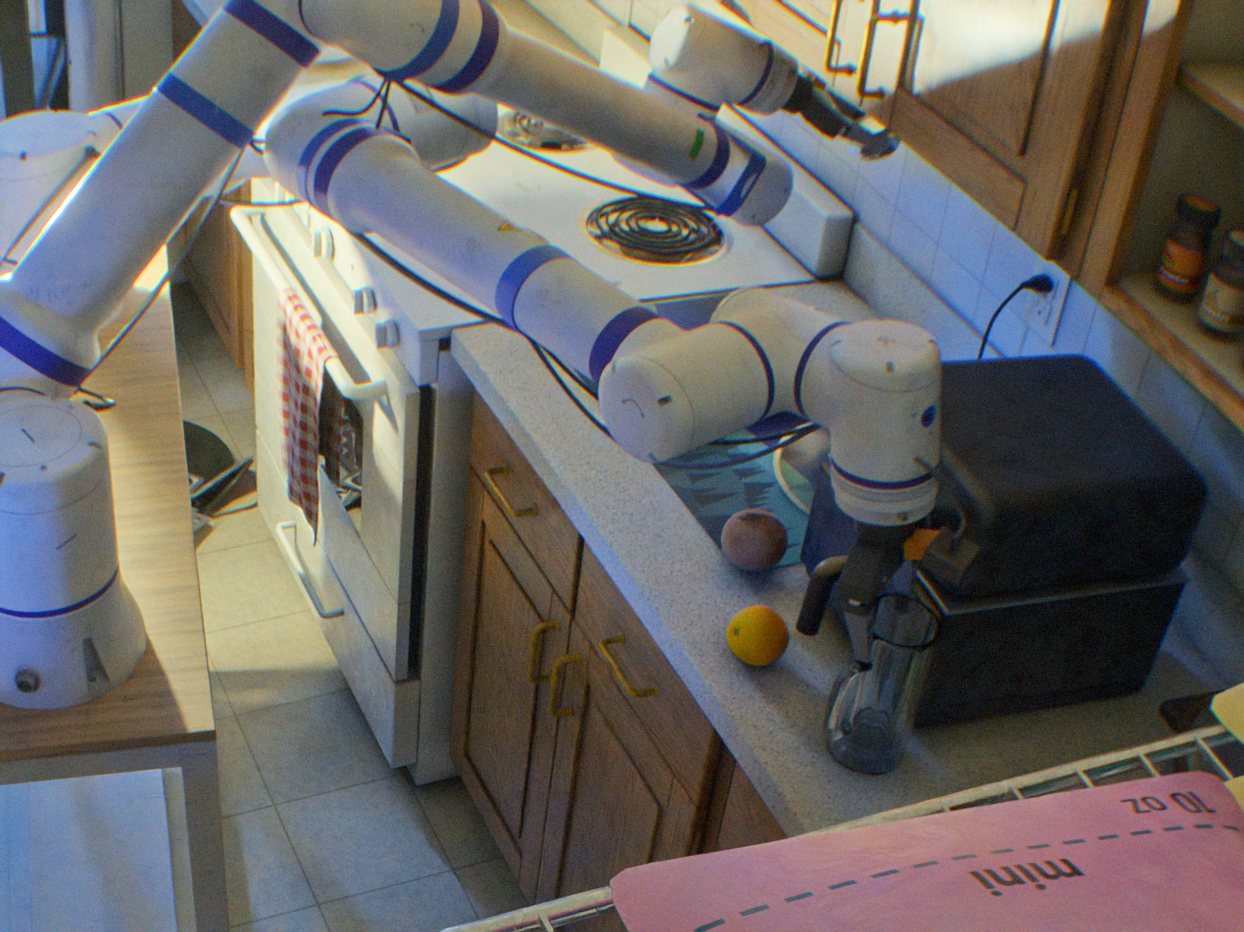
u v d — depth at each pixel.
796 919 0.410
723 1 1.962
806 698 1.858
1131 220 1.483
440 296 1.713
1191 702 1.647
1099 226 1.514
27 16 3.014
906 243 2.292
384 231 1.688
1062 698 1.855
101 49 3.444
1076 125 1.464
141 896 2.505
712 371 1.473
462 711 2.774
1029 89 1.510
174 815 2.742
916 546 1.585
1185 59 1.375
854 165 2.351
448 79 1.652
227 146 1.716
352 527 2.779
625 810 2.252
